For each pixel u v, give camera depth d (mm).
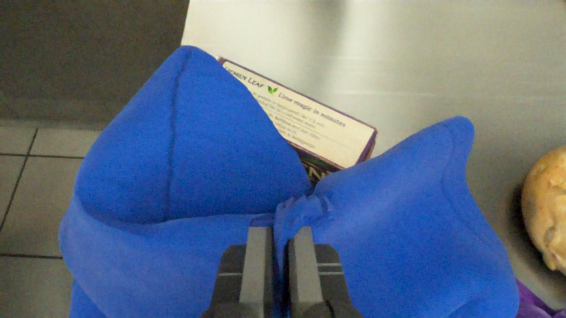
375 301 169
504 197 253
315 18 321
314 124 194
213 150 176
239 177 184
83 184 144
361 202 155
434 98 286
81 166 155
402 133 274
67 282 1125
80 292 227
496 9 321
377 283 177
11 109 1302
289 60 303
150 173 159
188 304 156
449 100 285
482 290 183
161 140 162
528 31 311
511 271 206
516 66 297
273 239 119
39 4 911
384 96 288
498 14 319
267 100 201
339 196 144
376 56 303
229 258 114
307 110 198
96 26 961
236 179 184
